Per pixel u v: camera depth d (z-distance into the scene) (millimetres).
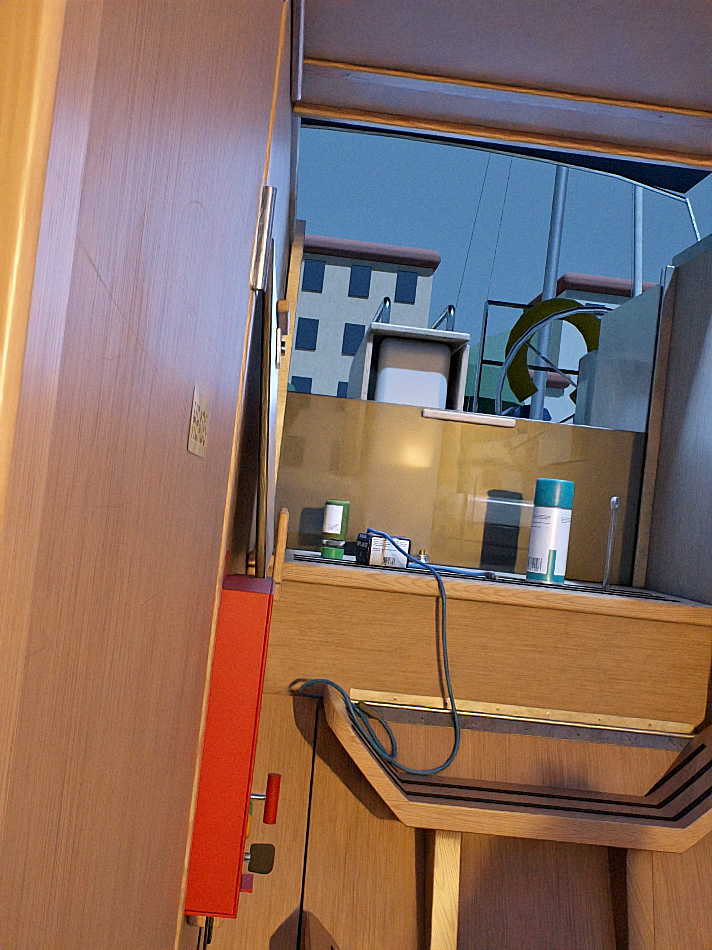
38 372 162
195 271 391
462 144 5240
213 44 367
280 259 1621
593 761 1624
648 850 1441
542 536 1806
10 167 151
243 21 472
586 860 1536
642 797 1592
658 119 1242
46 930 239
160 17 252
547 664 1678
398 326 3197
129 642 324
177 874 701
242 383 781
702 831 1445
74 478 212
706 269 1944
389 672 1663
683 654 1691
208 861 808
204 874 808
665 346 2091
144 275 271
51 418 174
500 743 1624
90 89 176
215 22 365
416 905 1474
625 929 1441
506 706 1671
